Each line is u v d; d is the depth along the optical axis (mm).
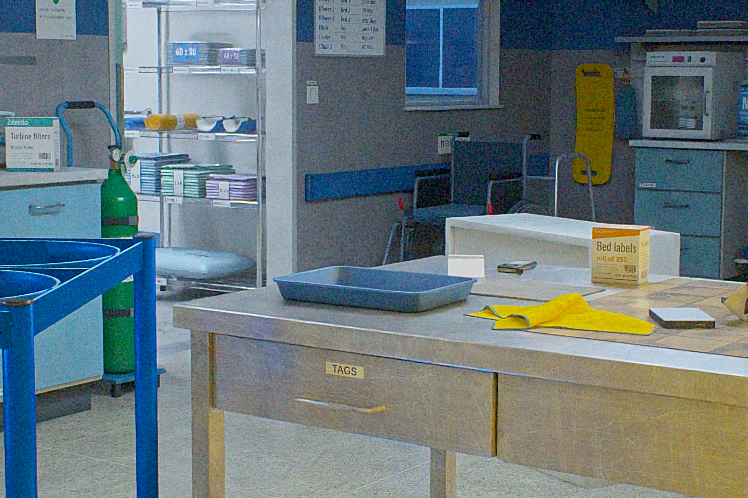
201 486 2398
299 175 7240
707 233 8145
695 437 1887
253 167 8027
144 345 2205
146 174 7907
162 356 6497
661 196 8283
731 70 8313
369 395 2180
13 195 5002
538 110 9171
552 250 4553
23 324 1552
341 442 5001
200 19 8148
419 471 4641
